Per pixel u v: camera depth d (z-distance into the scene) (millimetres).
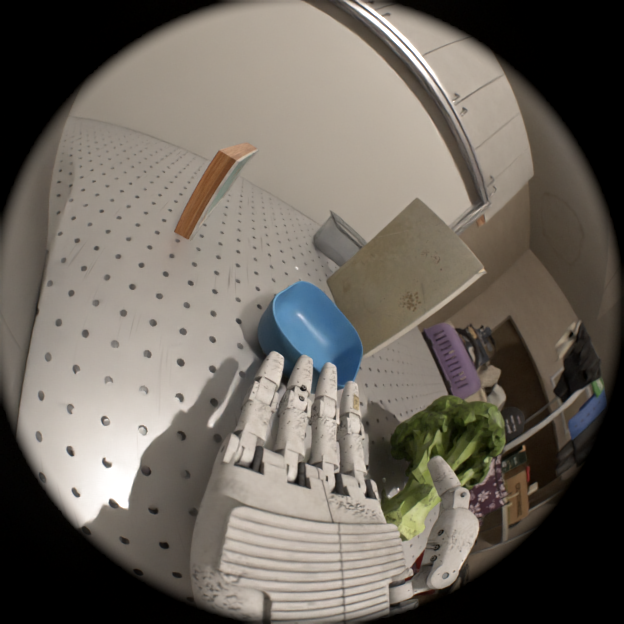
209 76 207
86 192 119
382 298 295
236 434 80
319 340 249
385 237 310
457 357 949
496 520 675
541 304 1801
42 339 55
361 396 253
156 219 186
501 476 775
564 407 597
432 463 90
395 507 115
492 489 546
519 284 2180
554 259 1408
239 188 382
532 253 2004
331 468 83
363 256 334
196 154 352
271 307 168
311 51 199
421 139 397
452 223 648
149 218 179
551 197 869
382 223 619
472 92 409
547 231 1297
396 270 287
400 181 506
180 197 236
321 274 386
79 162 113
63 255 86
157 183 216
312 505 54
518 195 1310
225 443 72
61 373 60
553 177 651
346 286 346
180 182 255
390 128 375
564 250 1074
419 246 266
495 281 2548
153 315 137
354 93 298
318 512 52
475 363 1052
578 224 605
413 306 258
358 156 438
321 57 214
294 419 99
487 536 577
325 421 110
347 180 490
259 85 258
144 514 50
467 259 212
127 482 58
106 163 154
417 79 245
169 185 233
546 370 1509
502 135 576
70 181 99
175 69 158
